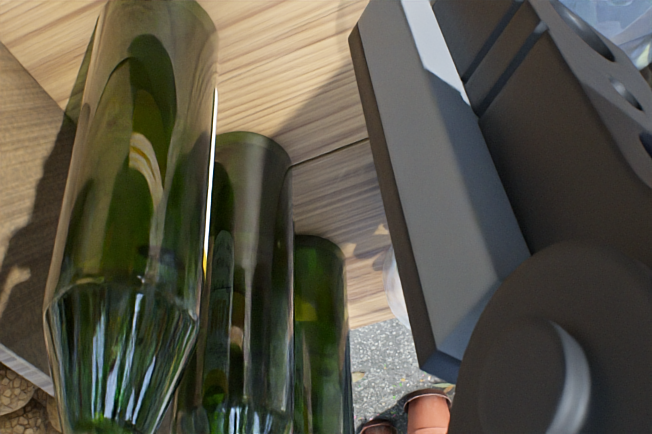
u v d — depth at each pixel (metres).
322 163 0.399
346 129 0.380
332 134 0.383
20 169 0.326
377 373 2.492
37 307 0.316
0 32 0.330
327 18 0.330
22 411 0.427
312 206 0.425
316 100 0.365
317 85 0.358
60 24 0.328
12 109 0.330
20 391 0.395
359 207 0.426
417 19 0.059
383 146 0.054
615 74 0.052
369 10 0.064
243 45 0.339
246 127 0.377
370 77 0.060
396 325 2.270
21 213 0.320
